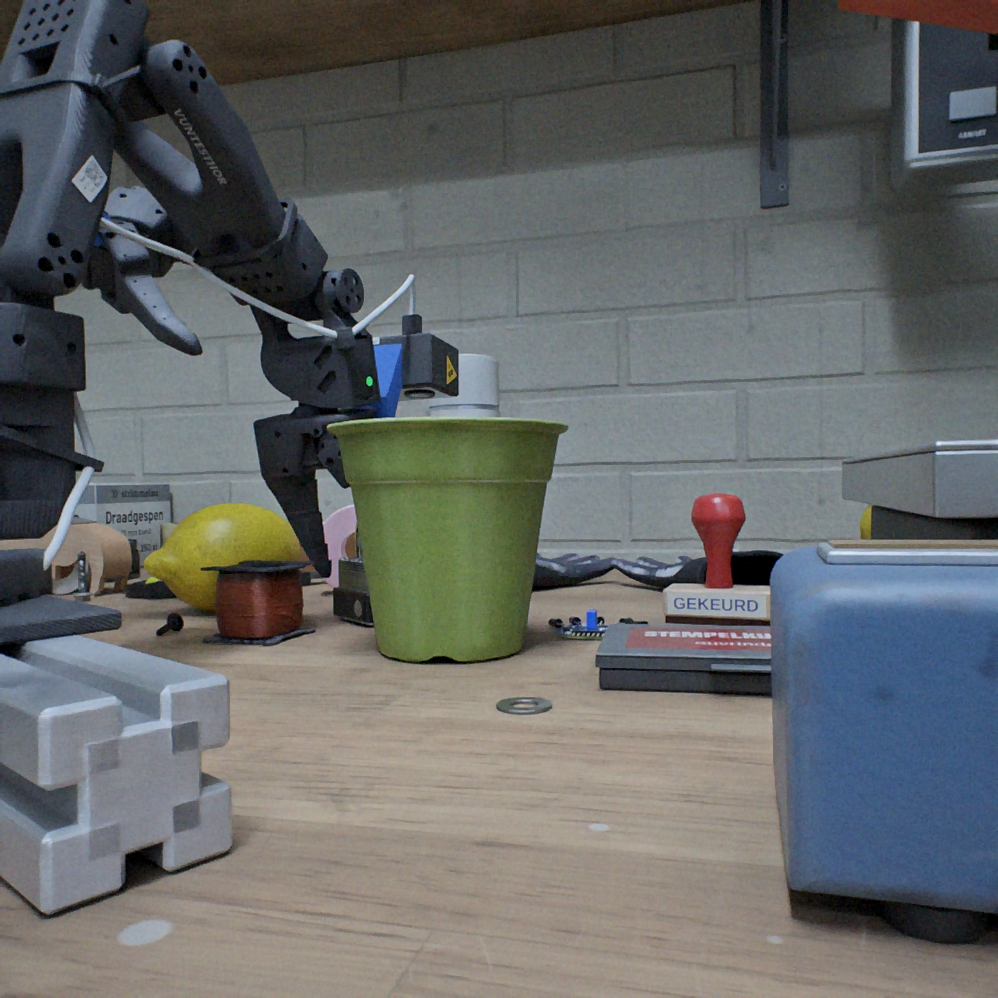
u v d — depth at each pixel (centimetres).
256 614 46.1
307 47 87.3
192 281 97.1
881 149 78.2
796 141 80.1
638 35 83.6
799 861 16.0
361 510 40.9
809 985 14.4
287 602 47.3
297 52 88.3
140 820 18.3
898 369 78.2
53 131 32.5
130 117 39.0
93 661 21.7
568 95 85.5
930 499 35.0
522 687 35.2
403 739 28.4
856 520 79.3
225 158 39.7
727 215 81.8
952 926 15.6
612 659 34.3
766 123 80.3
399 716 31.2
